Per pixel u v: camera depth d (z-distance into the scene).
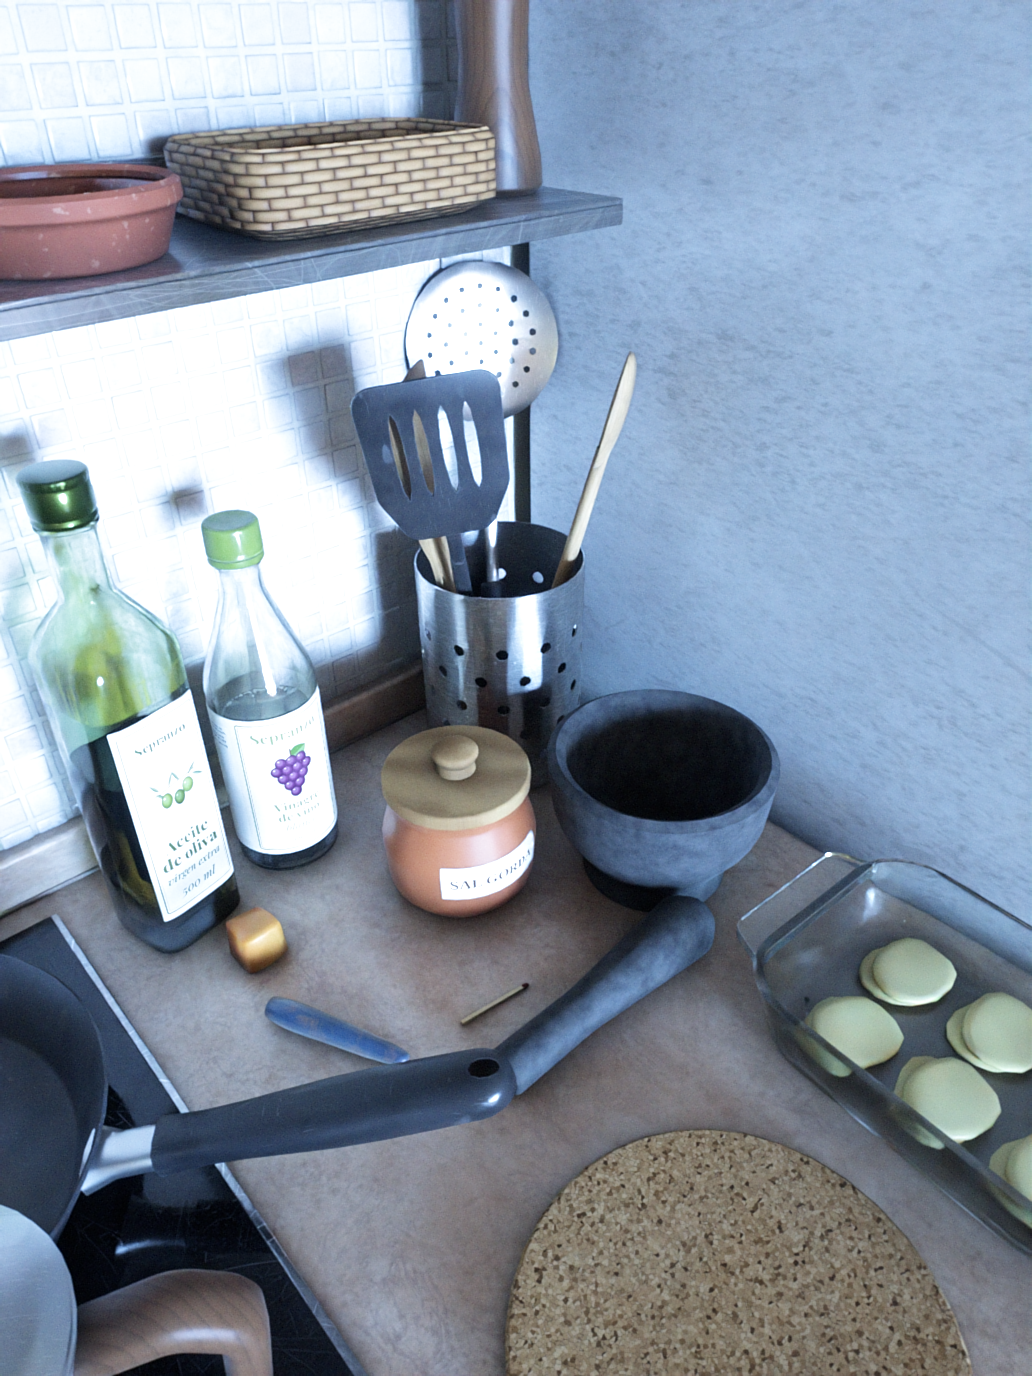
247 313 0.576
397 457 0.549
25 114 0.464
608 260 0.621
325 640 0.717
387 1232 0.457
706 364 0.595
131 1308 0.264
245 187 0.441
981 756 0.557
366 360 0.641
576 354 0.673
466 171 0.500
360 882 0.640
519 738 0.683
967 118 0.437
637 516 0.689
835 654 0.606
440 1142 0.492
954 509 0.512
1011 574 0.503
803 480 0.575
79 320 0.397
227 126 0.525
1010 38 0.414
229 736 0.586
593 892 0.630
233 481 0.615
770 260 0.536
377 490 0.552
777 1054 0.531
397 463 0.552
